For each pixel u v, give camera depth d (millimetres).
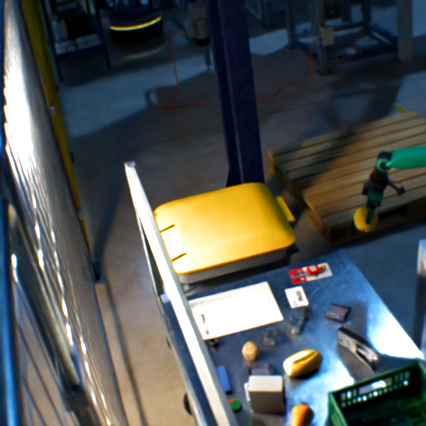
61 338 1190
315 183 4245
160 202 4573
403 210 4032
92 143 5421
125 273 3995
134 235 4300
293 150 4621
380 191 2206
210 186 4653
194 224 2712
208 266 2550
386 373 1895
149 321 3627
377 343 2155
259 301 2403
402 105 5271
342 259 2530
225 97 3684
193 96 5890
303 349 2184
